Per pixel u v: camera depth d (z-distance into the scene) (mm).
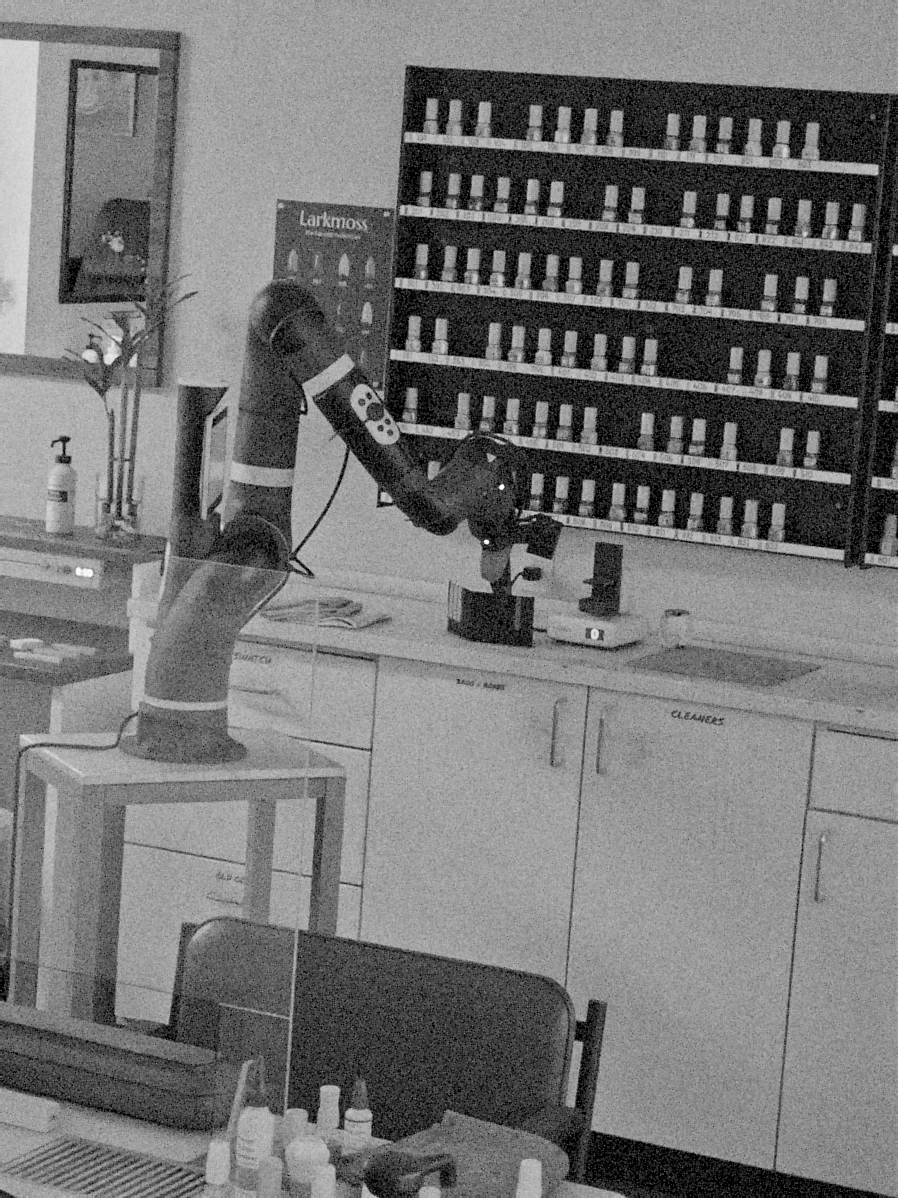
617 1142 5309
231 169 5853
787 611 5449
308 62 5757
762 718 5035
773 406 5415
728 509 5431
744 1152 5129
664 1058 5176
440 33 5632
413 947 5367
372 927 5399
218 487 5004
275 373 5083
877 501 5323
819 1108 5061
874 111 5280
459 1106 3543
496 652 5224
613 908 5189
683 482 5505
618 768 5159
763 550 5378
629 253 5506
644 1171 5292
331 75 5739
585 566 5613
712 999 5126
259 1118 2852
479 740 5268
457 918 5323
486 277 5635
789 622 5449
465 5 5604
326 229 5774
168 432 5975
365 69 5706
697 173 5433
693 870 5117
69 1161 2970
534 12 5545
